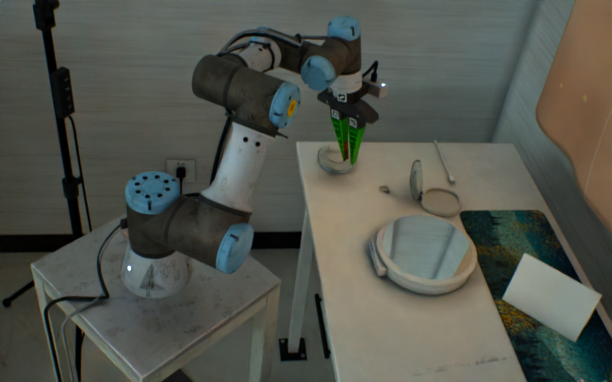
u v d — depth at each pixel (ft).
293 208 7.779
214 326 4.031
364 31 6.453
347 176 5.334
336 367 4.030
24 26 6.062
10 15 5.985
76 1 5.968
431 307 4.429
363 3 6.270
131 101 6.664
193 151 7.123
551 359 4.196
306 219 5.886
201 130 6.967
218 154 3.949
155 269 4.051
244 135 3.720
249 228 3.798
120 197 7.408
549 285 4.309
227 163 3.749
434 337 4.252
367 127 7.167
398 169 5.456
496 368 4.121
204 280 4.284
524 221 5.116
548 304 4.346
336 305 4.370
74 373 4.953
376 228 4.930
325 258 4.666
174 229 3.773
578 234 5.768
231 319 4.129
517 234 5.003
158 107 6.740
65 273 4.226
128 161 7.115
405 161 5.541
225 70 3.770
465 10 6.427
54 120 6.707
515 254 4.847
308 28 6.371
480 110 7.184
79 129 6.803
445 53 6.700
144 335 3.940
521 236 4.991
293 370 6.917
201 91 3.829
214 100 3.832
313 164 5.406
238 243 3.731
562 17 6.012
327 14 6.302
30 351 6.806
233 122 3.766
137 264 4.053
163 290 4.114
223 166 3.764
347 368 4.026
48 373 6.642
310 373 6.909
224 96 3.772
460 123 7.265
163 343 3.911
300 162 5.416
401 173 5.422
